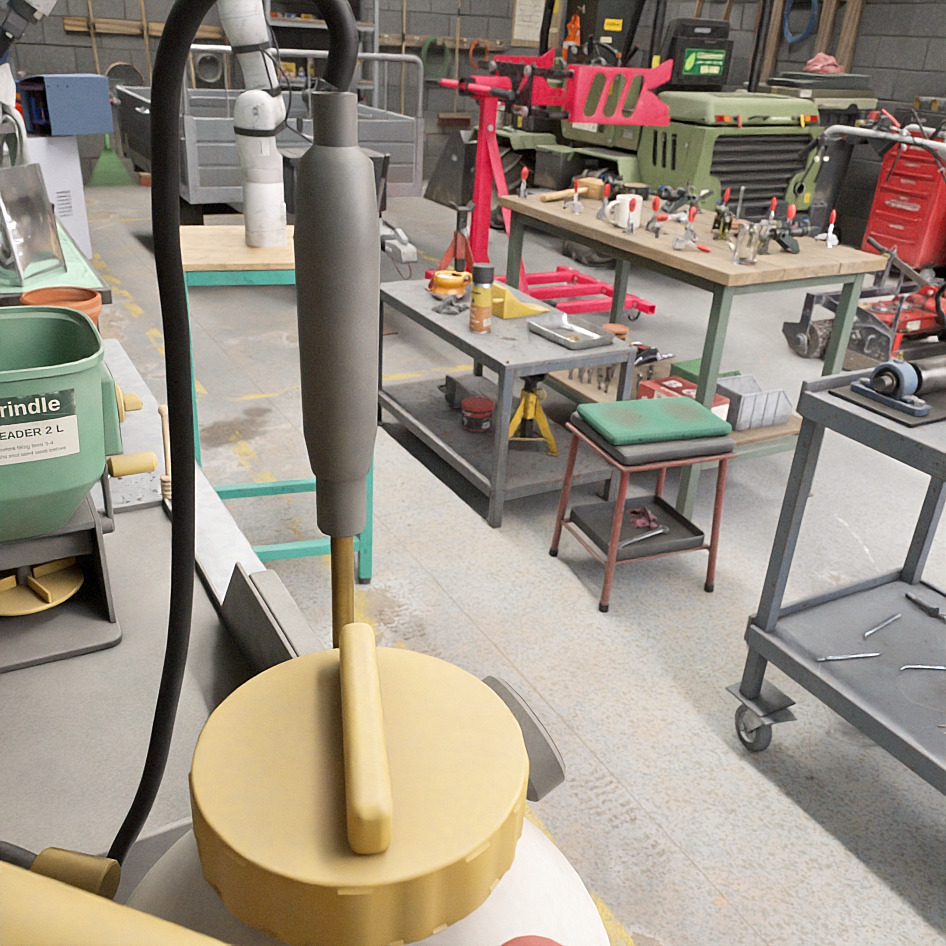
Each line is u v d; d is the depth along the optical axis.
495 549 2.658
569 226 3.024
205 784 0.247
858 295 2.786
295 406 3.547
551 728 1.990
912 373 1.549
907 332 4.162
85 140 7.342
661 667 2.204
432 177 7.700
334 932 0.228
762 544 2.772
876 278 4.483
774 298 5.449
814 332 4.348
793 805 1.832
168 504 1.009
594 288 4.964
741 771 1.908
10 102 1.831
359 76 7.899
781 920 1.594
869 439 1.524
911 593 2.001
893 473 3.290
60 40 6.996
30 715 0.715
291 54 4.544
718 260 2.577
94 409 0.715
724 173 5.393
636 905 1.602
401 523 2.765
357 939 0.229
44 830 0.618
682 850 1.715
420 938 0.234
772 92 6.042
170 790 0.654
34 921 0.157
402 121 4.950
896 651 1.805
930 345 4.201
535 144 6.465
